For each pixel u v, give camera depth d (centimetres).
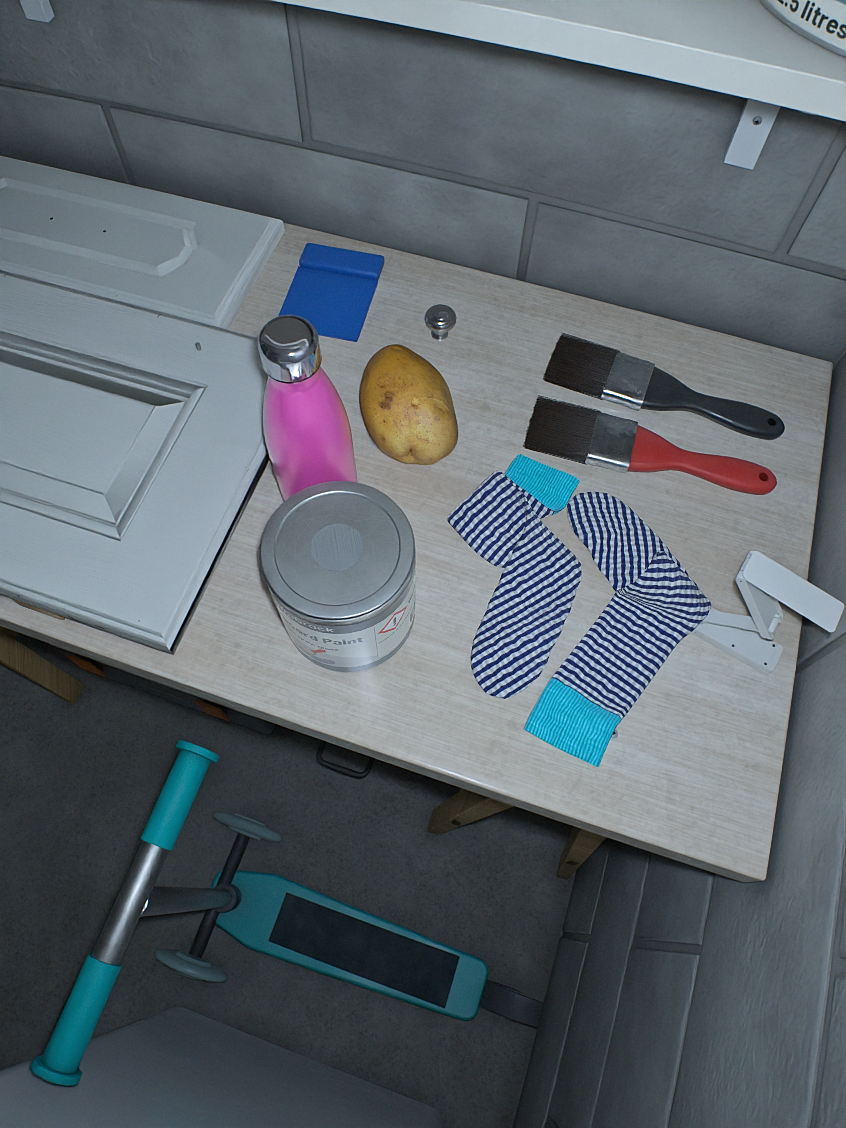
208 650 61.2
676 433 70.1
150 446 65.8
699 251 68.8
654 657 60.5
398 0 37.5
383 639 55.8
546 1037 109.6
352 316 75.6
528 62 58.9
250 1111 79.0
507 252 76.1
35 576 59.7
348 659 57.2
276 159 75.2
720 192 63.0
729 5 36.6
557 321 75.7
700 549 65.1
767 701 59.5
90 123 78.5
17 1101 59.6
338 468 59.4
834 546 61.7
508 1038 117.9
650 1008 70.6
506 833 131.1
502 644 60.4
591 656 60.4
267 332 49.0
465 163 68.8
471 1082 115.4
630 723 58.8
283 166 75.7
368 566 51.5
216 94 70.5
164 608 58.6
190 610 59.7
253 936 118.6
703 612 60.2
